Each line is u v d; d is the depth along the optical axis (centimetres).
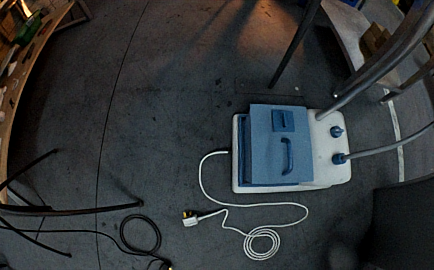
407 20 17.1
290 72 76.0
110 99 73.7
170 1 96.0
